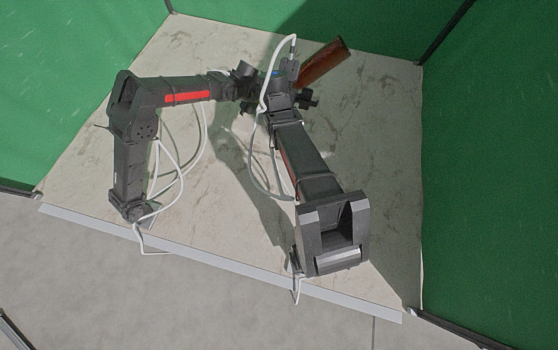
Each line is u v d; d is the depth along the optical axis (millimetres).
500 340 383
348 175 736
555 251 339
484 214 475
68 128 743
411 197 709
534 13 481
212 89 519
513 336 364
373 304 587
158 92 406
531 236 375
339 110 846
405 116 842
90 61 758
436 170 672
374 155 769
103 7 754
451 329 457
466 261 489
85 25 711
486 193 487
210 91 515
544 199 373
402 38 889
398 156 770
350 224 298
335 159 759
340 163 753
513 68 500
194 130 793
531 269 365
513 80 490
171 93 431
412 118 839
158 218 663
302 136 349
